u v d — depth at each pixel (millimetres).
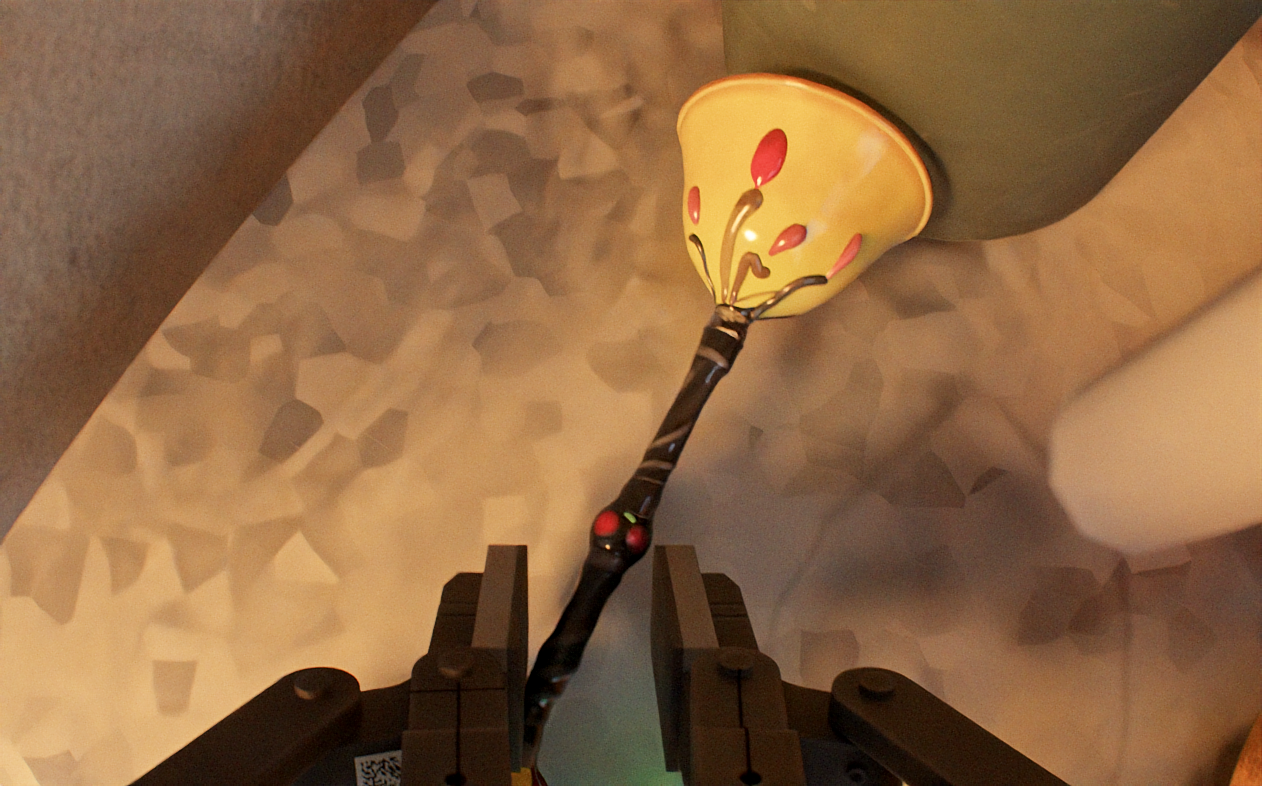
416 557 204
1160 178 231
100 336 289
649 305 221
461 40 246
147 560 204
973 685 193
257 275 225
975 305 220
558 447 211
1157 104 172
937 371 215
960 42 156
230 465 210
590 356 217
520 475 209
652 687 195
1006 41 152
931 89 170
